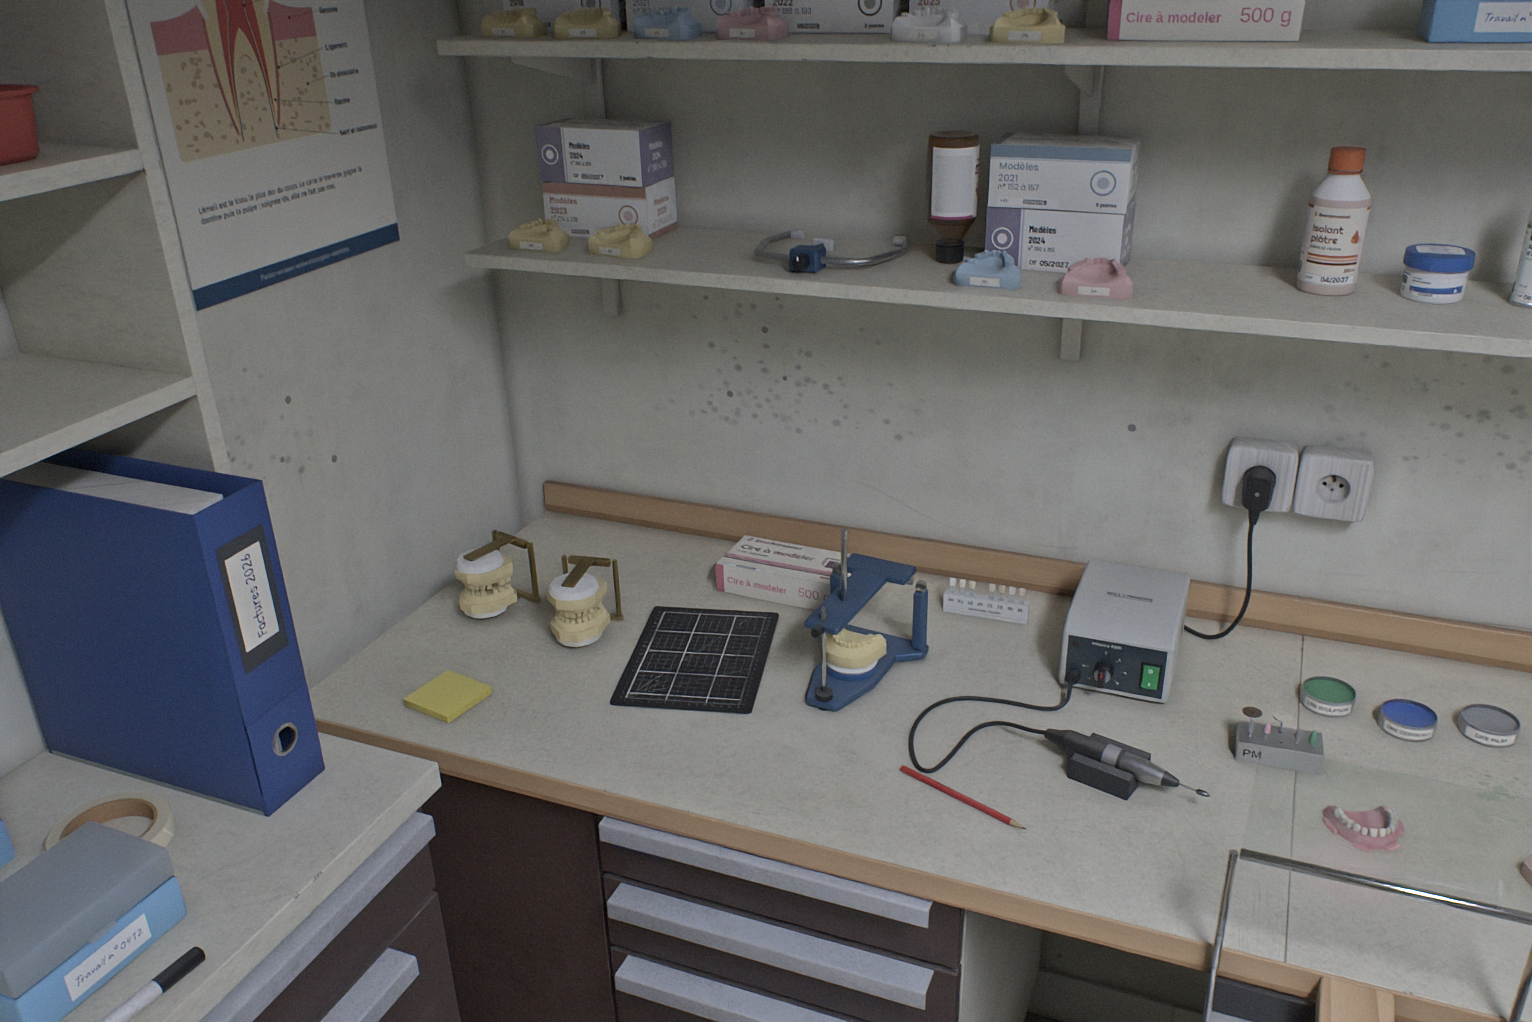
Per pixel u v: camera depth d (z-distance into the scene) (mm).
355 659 1629
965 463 1727
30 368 1157
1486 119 1330
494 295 1916
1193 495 1621
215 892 1093
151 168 1054
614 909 1422
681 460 1907
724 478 1891
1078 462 1663
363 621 1738
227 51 1381
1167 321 1311
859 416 1760
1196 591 1658
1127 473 1643
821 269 1496
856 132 1596
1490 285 1363
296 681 1193
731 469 1879
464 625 1702
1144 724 1456
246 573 1113
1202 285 1391
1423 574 1550
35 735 1281
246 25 1400
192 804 1205
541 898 1517
